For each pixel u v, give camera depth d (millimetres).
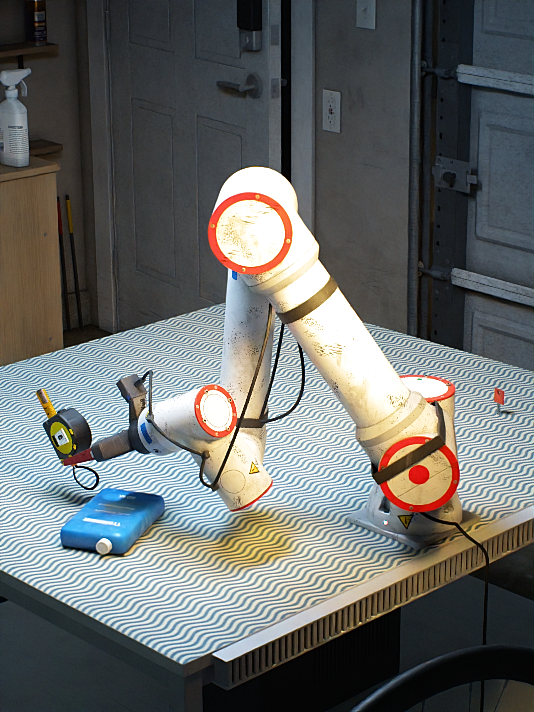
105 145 5700
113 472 2945
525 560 4237
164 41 5333
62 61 5707
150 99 5460
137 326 5801
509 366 3441
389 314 4905
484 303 4614
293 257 2425
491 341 4624
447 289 4631
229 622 2434
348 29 4779
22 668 3284
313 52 4887
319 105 4930
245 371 2645
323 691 3112
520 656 1895
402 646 3357
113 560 2623
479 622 3448
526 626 3431
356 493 2855
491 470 2943
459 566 2660
